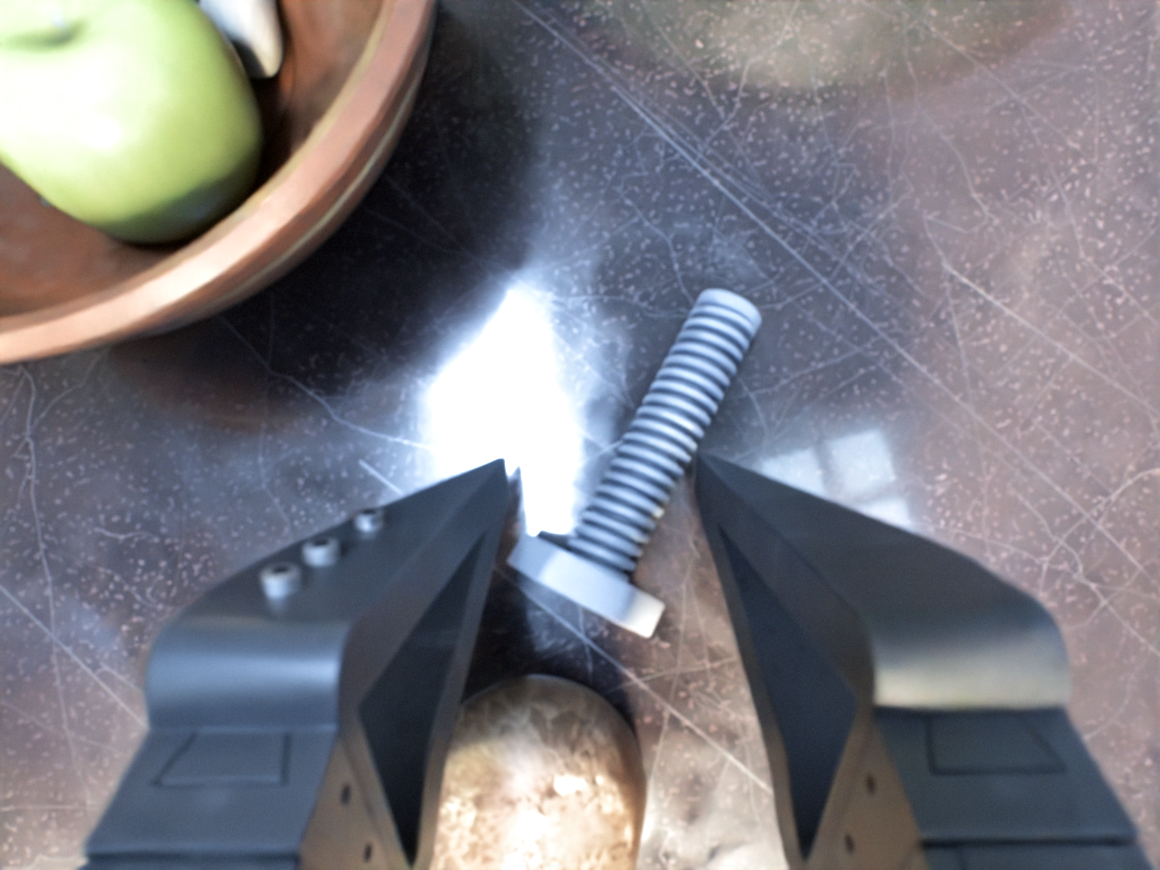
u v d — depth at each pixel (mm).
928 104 158
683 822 151
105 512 157
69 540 157
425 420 157
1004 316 155
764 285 157
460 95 161
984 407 154
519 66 161
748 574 123
